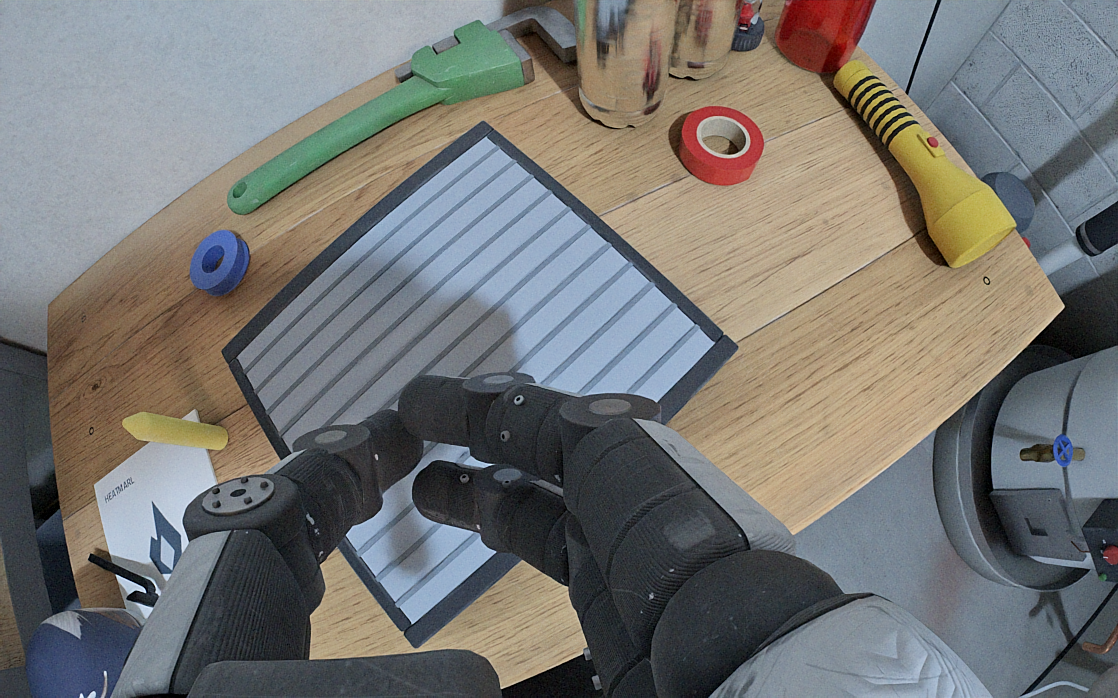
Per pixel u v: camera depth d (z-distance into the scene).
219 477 0.290
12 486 0.302
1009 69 0.828
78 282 0.357
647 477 0.069
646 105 0.314
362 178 0.351
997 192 0.752
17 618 0.244
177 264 0.346
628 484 0.070
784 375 0.284
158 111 0.298
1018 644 0.856
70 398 0.320
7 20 0.158
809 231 0.311
